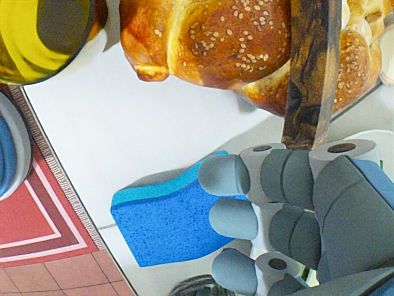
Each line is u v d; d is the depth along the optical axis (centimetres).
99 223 19.2
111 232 18.9
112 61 19.1
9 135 92.6
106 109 19.2
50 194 104.5
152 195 16.4
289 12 9.9
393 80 12.4
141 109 18.5
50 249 104.7
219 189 10.7
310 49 8.7
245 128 16.5
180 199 15.1
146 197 16.4
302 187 6.7
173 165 17.8
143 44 13.5
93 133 19.4
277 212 9.0
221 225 11.0
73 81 19.8
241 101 16.6
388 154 11.6
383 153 11.8
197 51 12.1
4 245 111.2
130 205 16.0
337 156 5.7
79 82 19.7
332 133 14.4
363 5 10.0
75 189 19.9
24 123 102.2
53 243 104.3
